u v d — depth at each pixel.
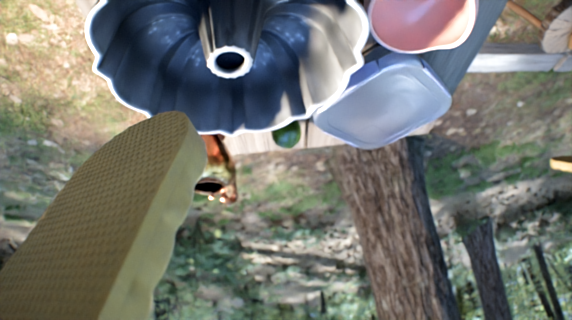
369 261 1.930
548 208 5.340
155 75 0.350
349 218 4.062
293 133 0.510
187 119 0.143
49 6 1.020
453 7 0.327
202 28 0.291
